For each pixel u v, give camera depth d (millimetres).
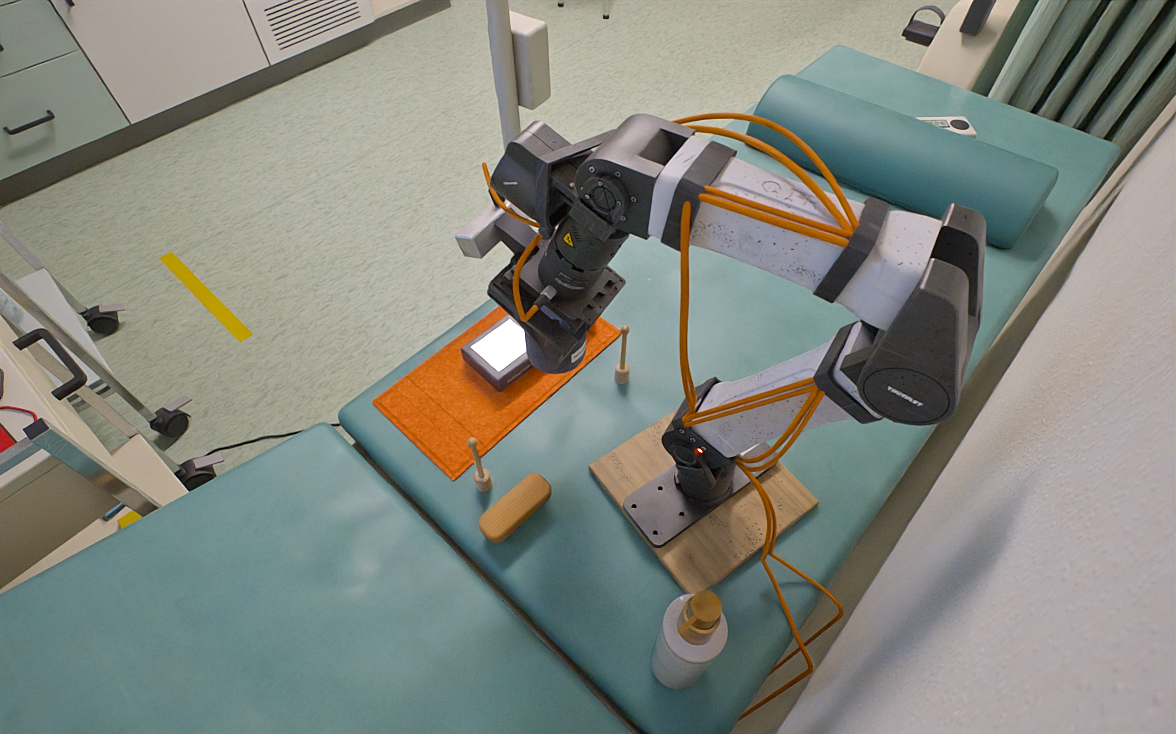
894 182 1055
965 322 383
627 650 652
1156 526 232
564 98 2438
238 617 629
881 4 2902
